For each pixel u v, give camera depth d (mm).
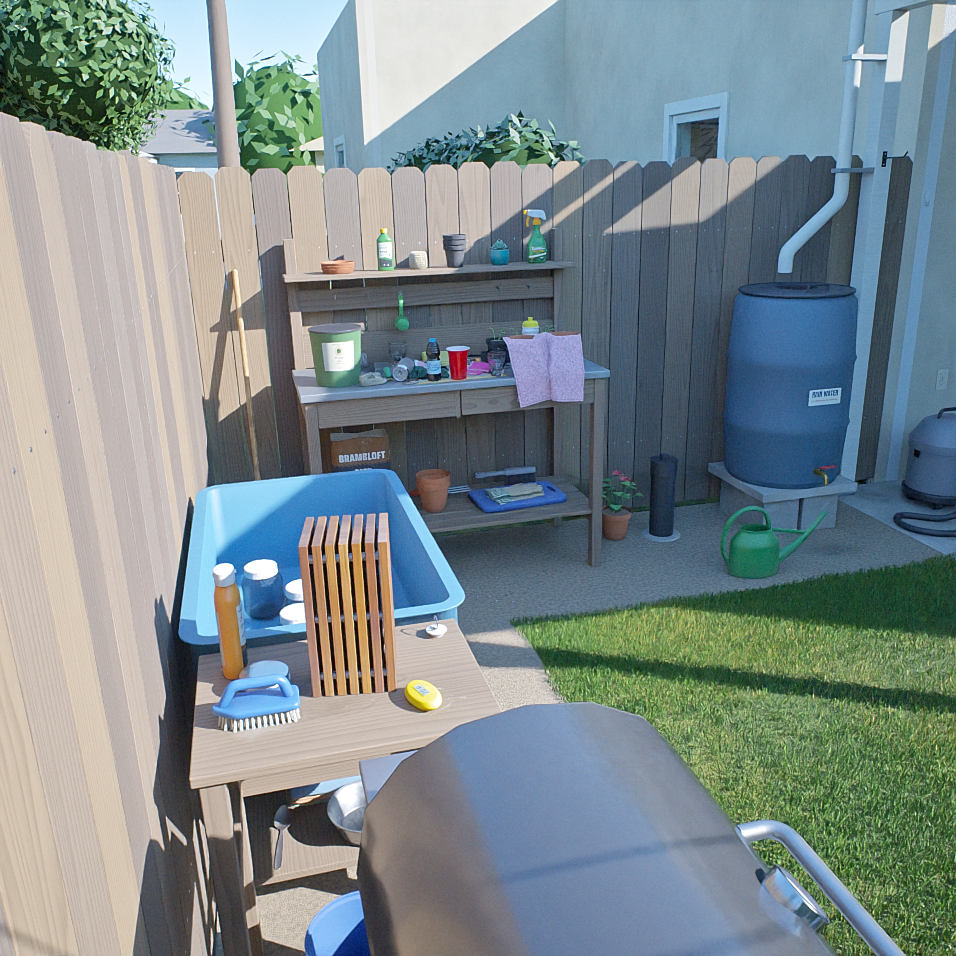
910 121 4271
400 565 2505
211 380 3737
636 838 861
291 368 3808
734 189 4083
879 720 2715
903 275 4457
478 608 3505
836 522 4269
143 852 1214
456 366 3433
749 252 4199
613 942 744
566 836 865
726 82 5795
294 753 1362
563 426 4224
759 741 2619
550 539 4162
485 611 3478
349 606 1461
